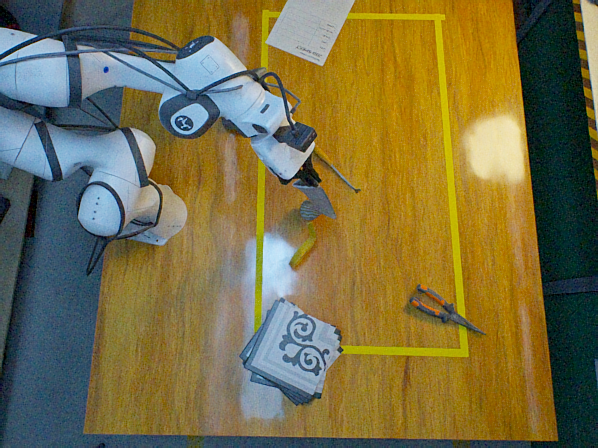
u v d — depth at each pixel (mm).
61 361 1899
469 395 1197
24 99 703
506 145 1360
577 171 1574
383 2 1471
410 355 1220
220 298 1251
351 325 1237
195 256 1277
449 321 1241
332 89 1398
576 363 1549
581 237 1541
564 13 1681
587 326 1496
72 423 1844
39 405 1859
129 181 941
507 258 1281
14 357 1901
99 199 912
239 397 1193
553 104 1739
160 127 1366
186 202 1313
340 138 1362
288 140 749
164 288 1256
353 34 1443
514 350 1224
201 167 1338
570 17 1642
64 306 1950
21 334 1923
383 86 1402
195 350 1219
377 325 1237
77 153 878
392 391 1198
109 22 2271
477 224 1304
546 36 1804
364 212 1310
